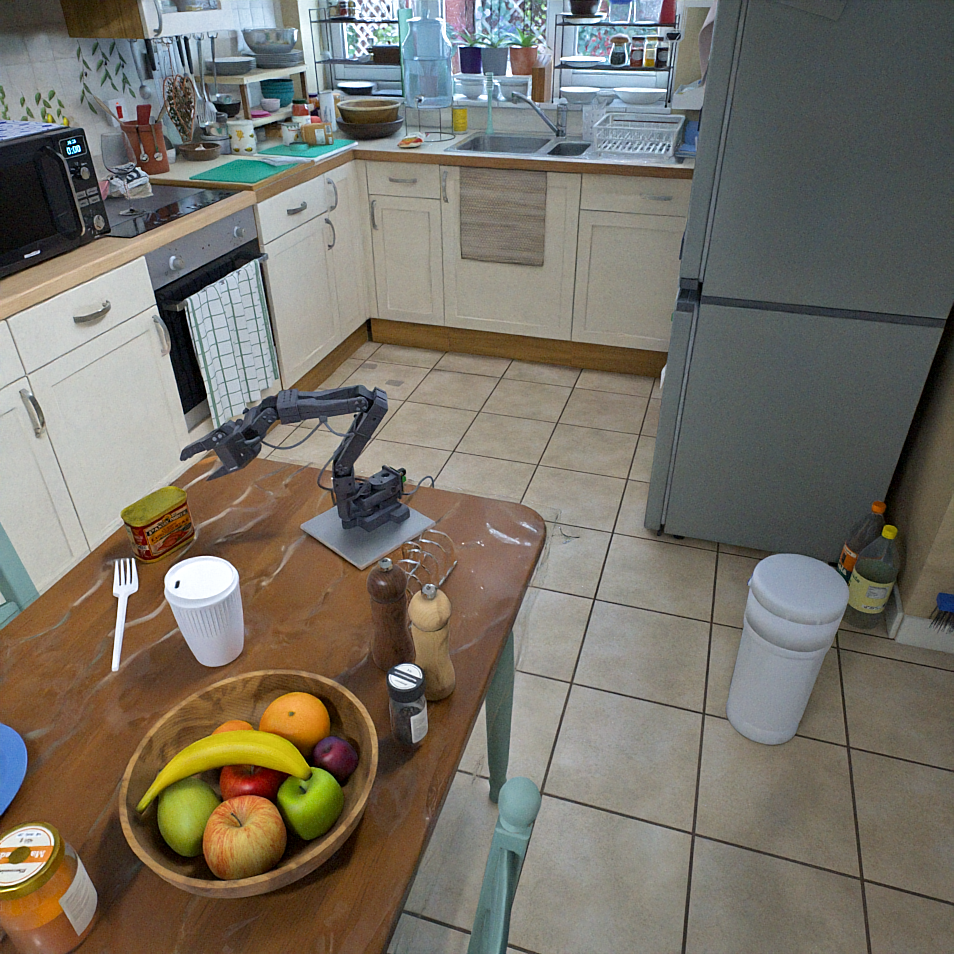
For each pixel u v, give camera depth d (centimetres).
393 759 91.9
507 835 73.2
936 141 168.9
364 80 391.8
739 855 159.7
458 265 341.6
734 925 148.0
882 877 155.7
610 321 334.2
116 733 95.2
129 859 81.7
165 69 286.8
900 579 214.3
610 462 287.5
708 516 237.0
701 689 196.6
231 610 99.8
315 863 75.7
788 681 169.8
